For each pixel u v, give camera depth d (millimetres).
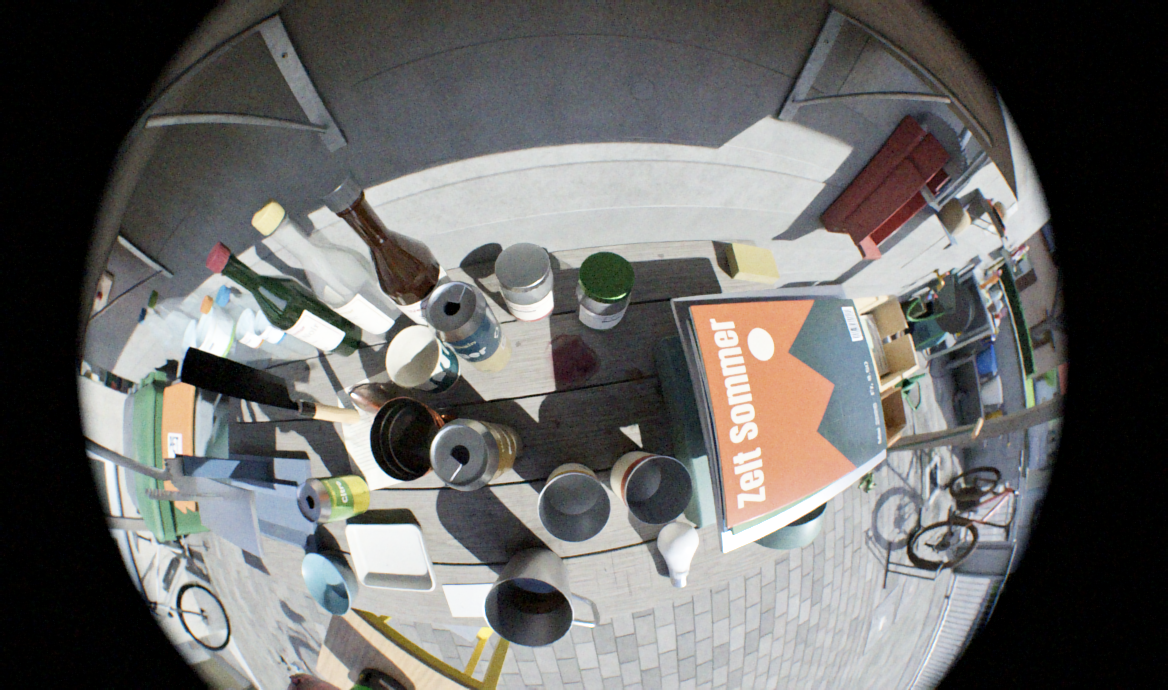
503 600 272
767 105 217
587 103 231
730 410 231
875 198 280
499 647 478
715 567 325
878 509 1021
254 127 113
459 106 208
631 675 820
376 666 284
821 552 985
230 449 336
